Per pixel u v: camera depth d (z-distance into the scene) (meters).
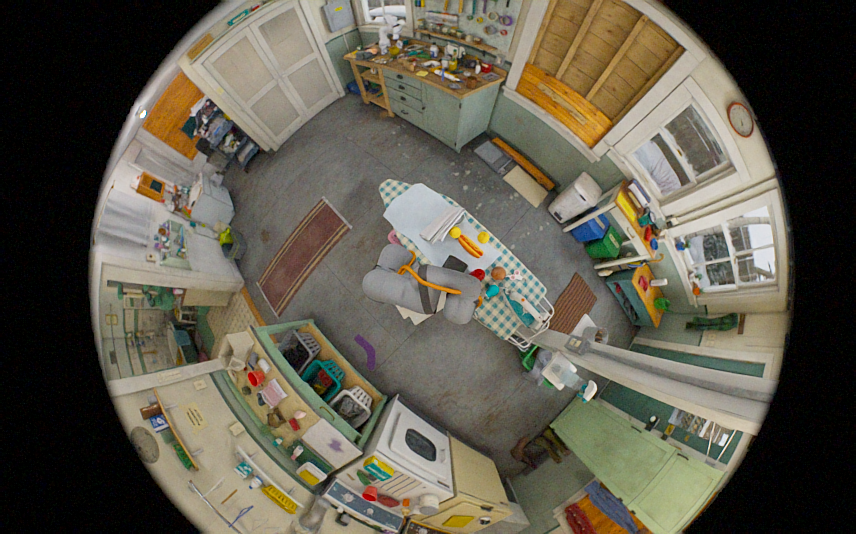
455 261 0.929
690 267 0.966
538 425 1.756
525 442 1.680
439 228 0.946
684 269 1.008
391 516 0.733
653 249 1.080
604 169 1.288
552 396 1.796
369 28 1.127
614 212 1.218
